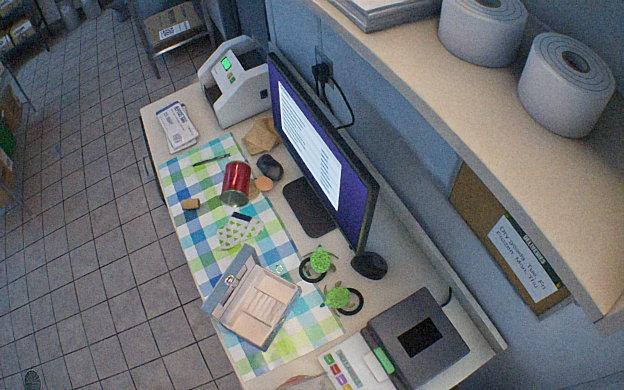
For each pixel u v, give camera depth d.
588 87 0.266
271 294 1.003
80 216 2.046
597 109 0.273
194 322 1.683
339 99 1.251
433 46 0.384
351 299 0.997
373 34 0.398
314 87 1.419
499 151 0.299
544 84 0.289
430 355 0.758
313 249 1.089
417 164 0.965
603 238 0.244
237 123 1.386
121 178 2.204
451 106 0.331
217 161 1.286
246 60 1.401
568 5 0.370
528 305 0.704
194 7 2.927
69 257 1.880
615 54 0.336
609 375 0.503
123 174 2.222
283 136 1.142
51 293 1.736
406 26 0.407
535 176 0.283
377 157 1.177
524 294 0.712
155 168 1.331
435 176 0.907
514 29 0.324
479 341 0.899
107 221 2.022
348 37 0.412
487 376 1.049
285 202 1.183
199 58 2.861
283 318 0.934
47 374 1.441
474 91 0.342
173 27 2.691
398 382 0.780
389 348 0.776
